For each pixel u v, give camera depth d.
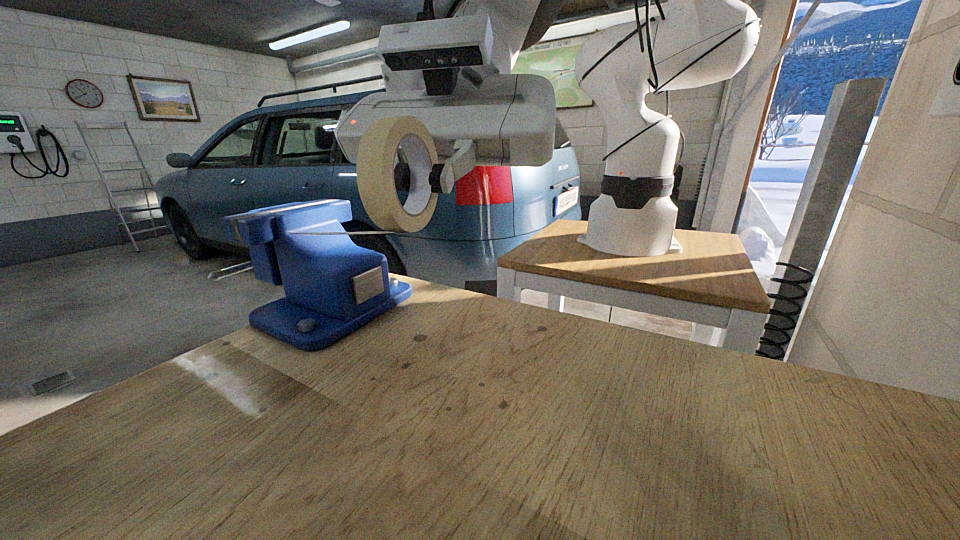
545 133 0.260
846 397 0.261
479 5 0.337
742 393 0.269
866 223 0.462
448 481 0.208
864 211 0.472
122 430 0.256
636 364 0.308
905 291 0.366
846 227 0.511
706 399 0.264
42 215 3.849
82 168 4.047
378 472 0.215
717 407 0.256
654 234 0.616
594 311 2.270
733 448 0.223
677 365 0.304
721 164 2.862
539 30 0.349
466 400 0.273
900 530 0.174
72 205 4.029
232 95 5.240
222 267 3.395
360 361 0.327
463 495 0.199
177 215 3.586
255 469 0.221
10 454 0.239
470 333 0.367
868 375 0.398
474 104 0.302
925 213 0.359
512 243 1.766
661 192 0.594
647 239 0.617
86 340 2.147
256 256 0.432
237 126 2.755
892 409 0.249
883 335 0.386
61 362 1.927
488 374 0.302
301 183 2.235
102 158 4.173
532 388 0.283
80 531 0.188
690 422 0.244
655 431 0.238
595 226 0.676
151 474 0.220
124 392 0.296
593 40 0.579
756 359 0.308
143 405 0.280
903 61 0.450
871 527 0.176
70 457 0.234
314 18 4.042
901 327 0.361
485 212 1.681
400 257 1.915
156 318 2.399
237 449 0.236
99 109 4.084
